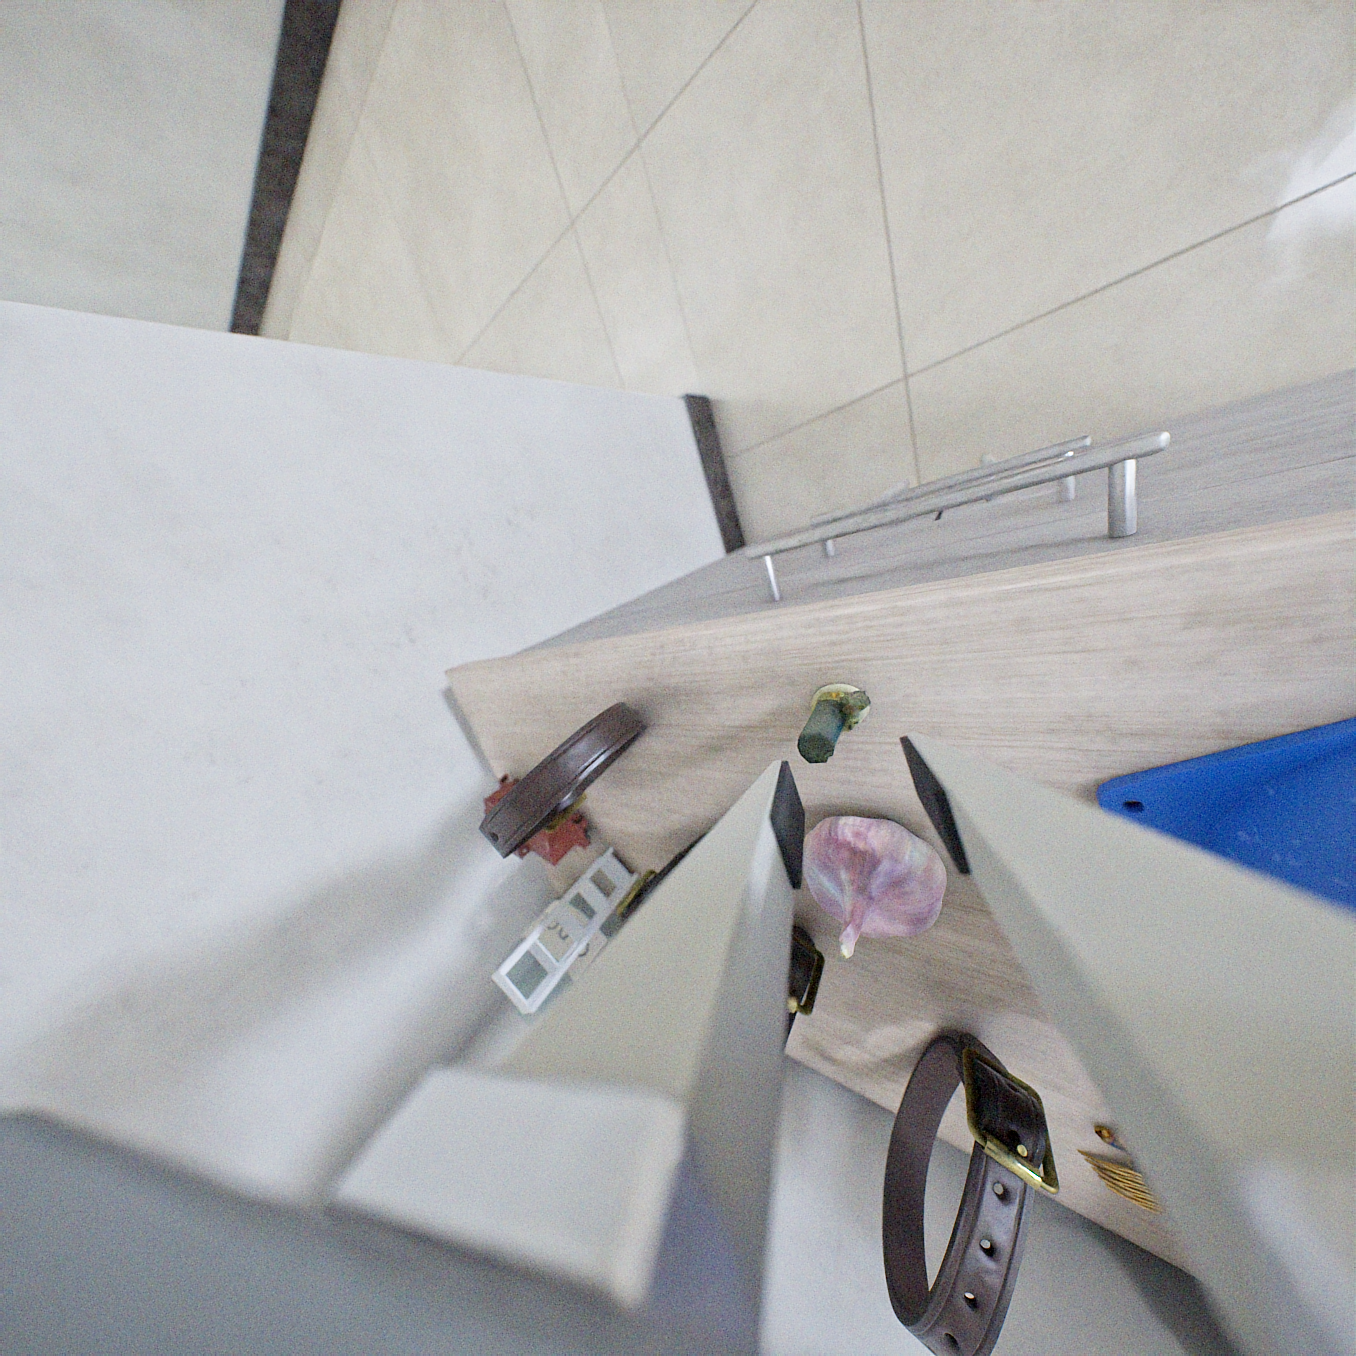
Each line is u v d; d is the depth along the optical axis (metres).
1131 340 0.582
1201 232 0.519
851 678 0.170
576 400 0.628
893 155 0.631
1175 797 0.124
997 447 0.704
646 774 0.279
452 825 0.446
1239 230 0.505
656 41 0.725
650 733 0.258
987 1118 0.164
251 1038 0.319
